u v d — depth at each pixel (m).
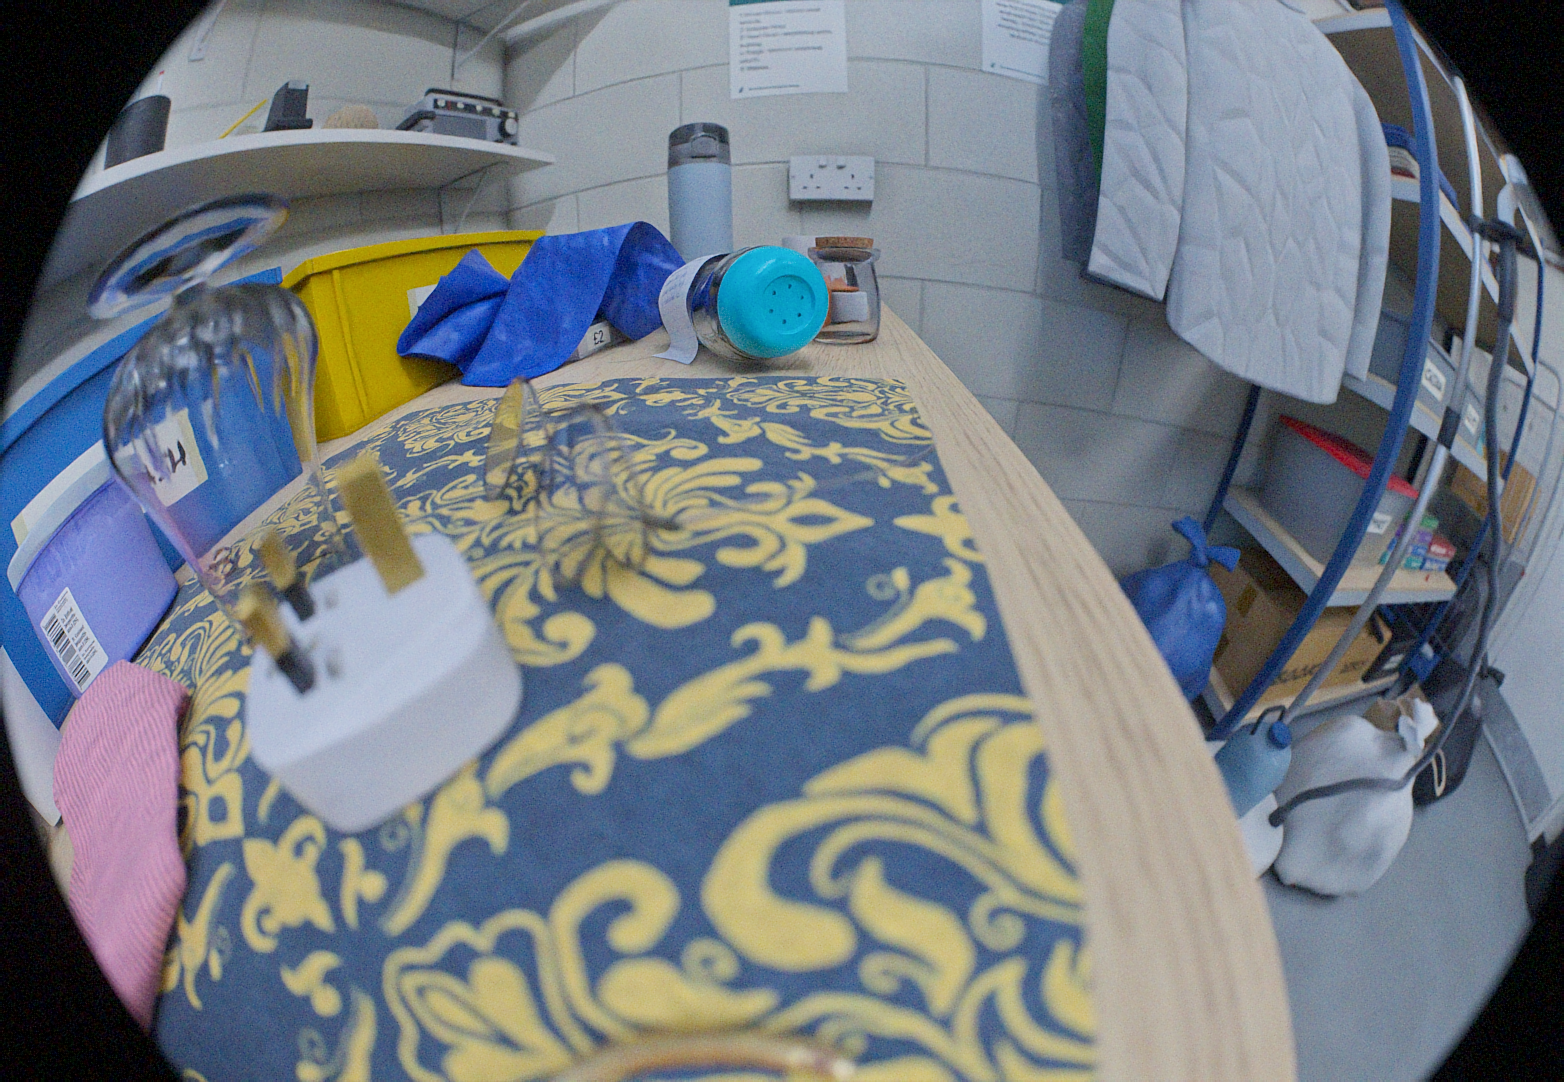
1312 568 0.597
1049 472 0.961
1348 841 0.365
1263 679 0.712
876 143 0.608
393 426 0.229
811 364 0.275
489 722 0.058
